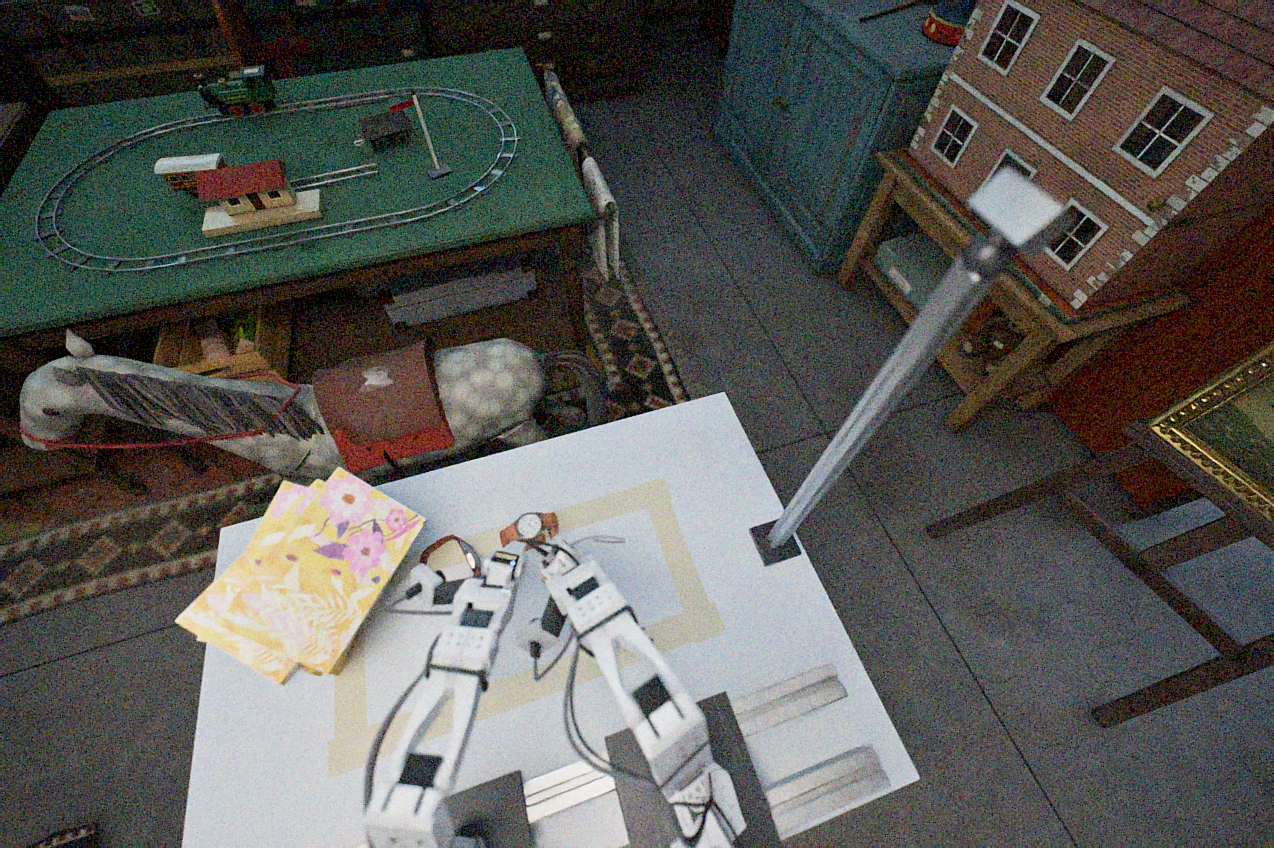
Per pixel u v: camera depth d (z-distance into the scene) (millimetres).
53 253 1183
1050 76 1240
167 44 2290
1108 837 1192
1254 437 902
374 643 713
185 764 1260
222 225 1212
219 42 2338
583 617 509
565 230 1341
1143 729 1309
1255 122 936
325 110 1536
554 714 668
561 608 561
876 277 1981
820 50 1872
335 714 666
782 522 718
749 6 2220
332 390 978
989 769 1262
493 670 695
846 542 1572
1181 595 1081
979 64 1400
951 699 1344
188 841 597
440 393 1032
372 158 1403
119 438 1754
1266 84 900
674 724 409
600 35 2748
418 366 1004
